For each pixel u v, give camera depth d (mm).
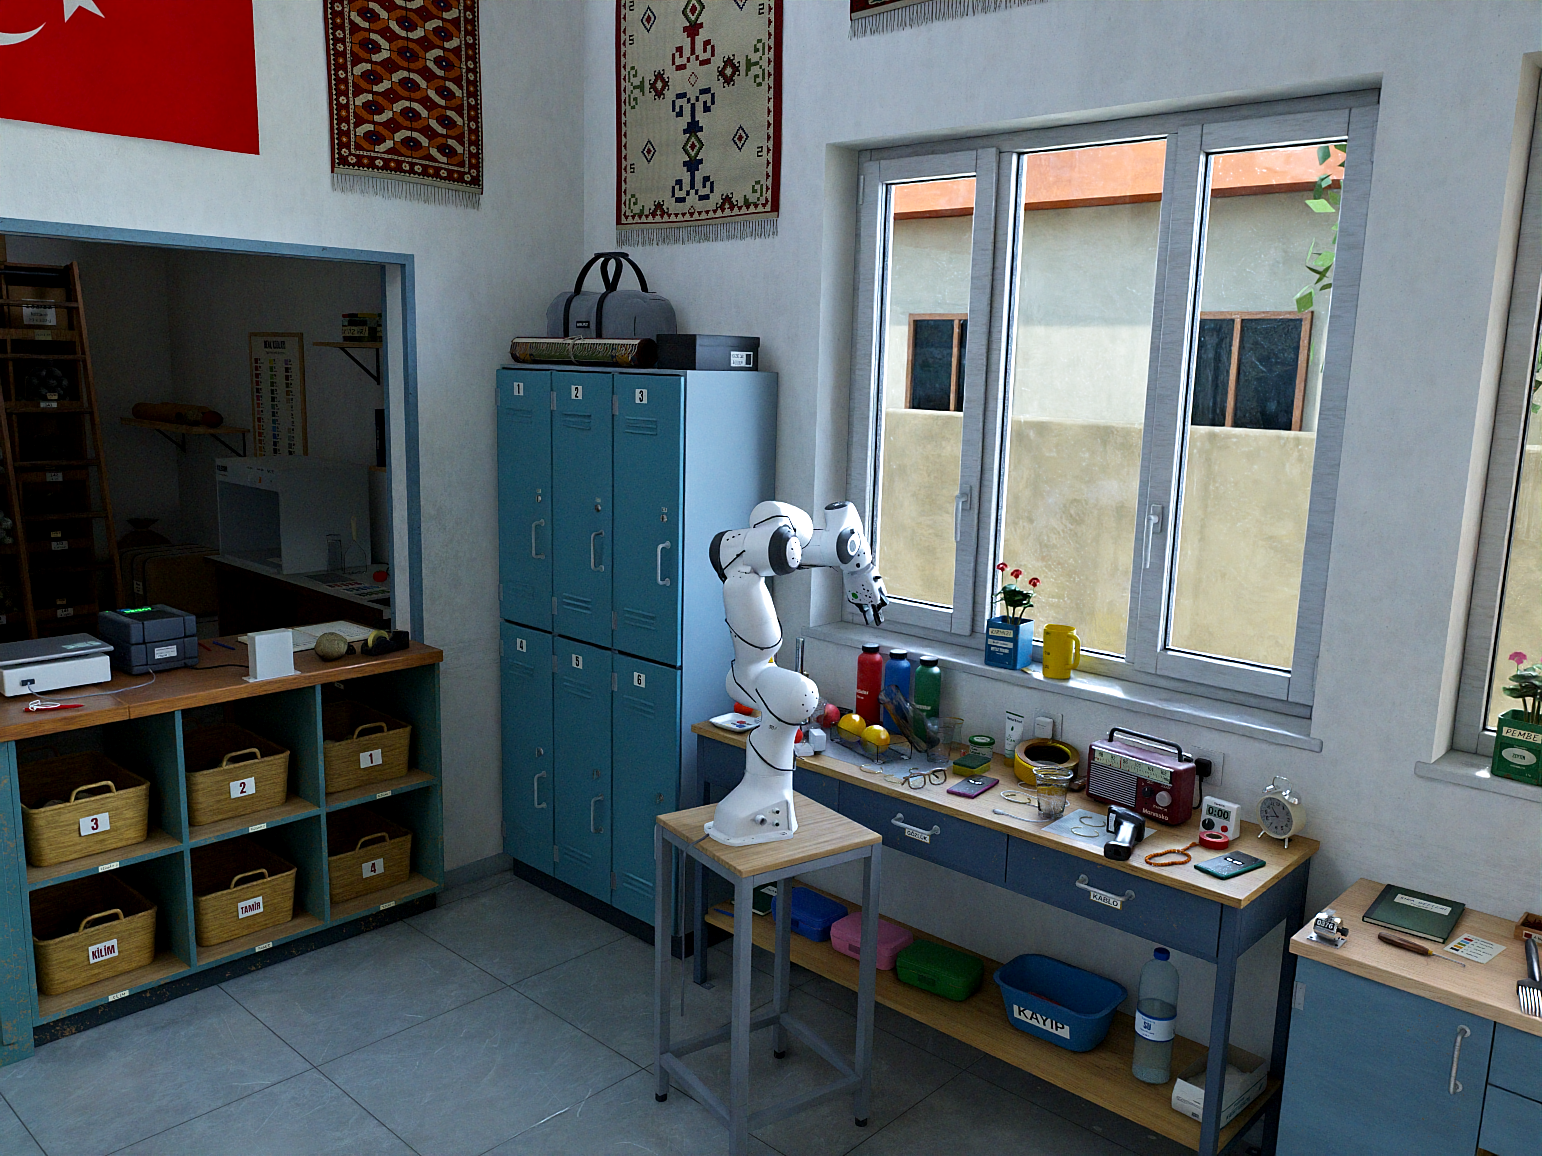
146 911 3439
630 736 3768
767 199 3672
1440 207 2463
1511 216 2445
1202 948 2525
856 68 3402
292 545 5115
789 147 3599
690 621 3592
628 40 4003
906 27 3275
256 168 3424
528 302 4147
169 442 6859
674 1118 2999
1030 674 3256
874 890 2873
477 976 3656
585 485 3777
